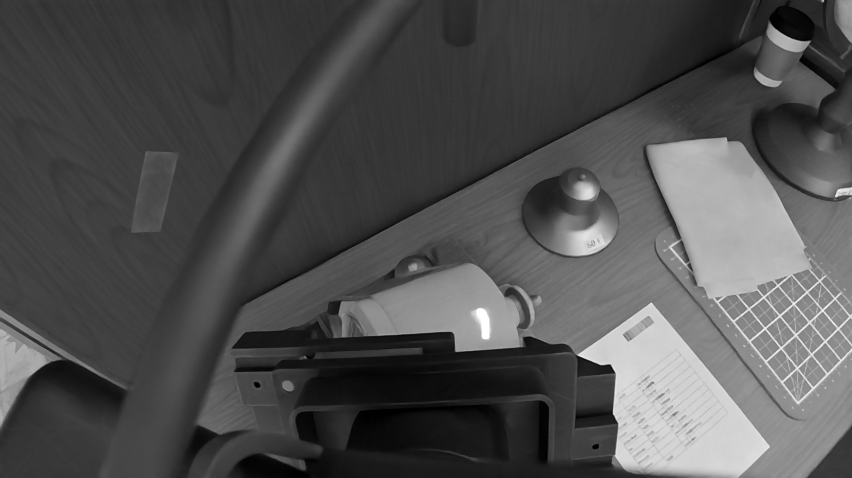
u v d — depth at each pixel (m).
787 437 0.390
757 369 0.425
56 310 0.392
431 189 0.556
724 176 0.542
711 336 0.452
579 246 0.511
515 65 0.475
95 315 0.423
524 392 0.151
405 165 0.503
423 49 0.404
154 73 0.299
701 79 0.643
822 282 0.462
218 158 0.378
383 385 0.164
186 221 0.406
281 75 0.354
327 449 0.072
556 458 0.176
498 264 0.519
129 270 0.409
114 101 0.297
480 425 0.153
